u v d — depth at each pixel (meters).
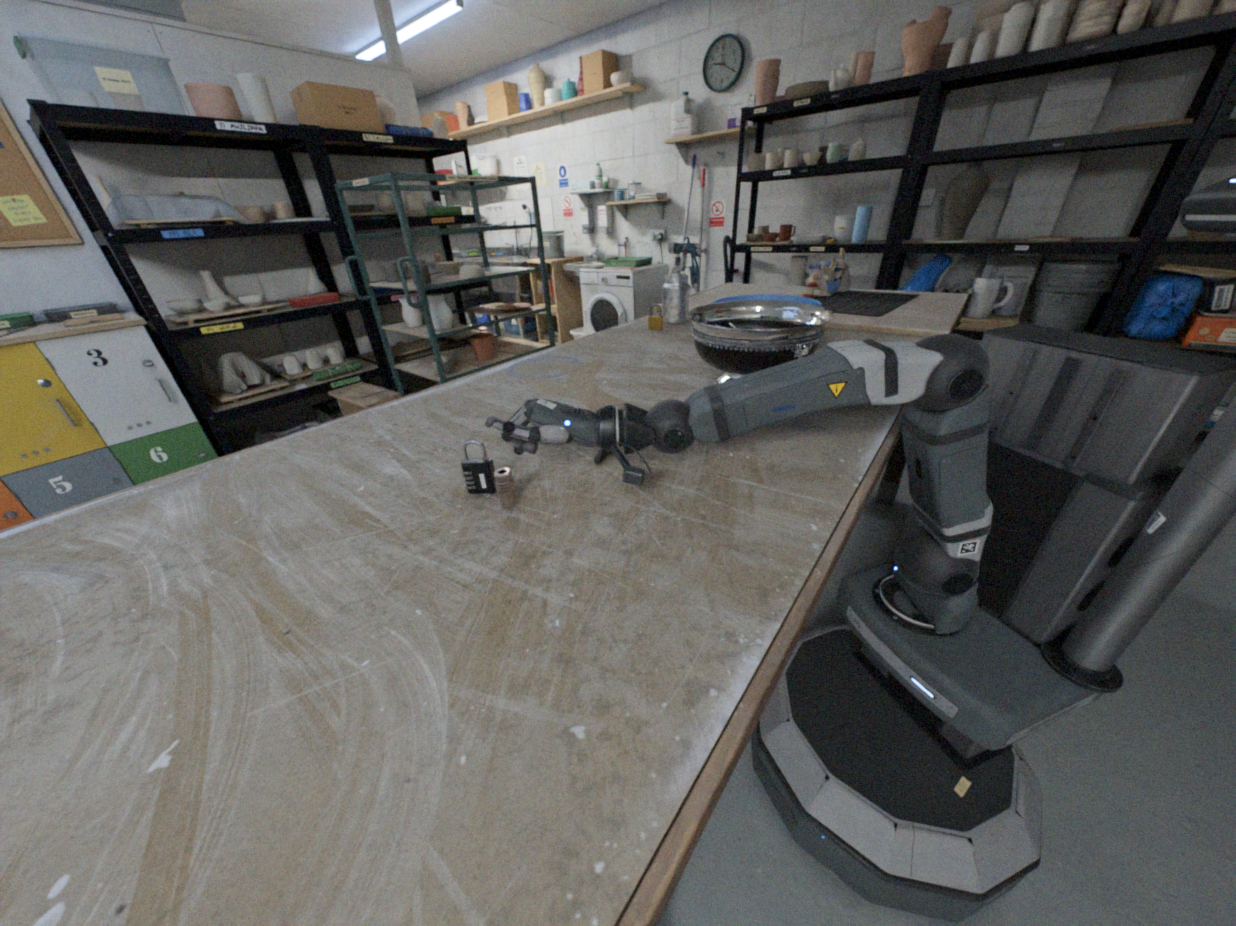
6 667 0.410
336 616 0.443
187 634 0.433
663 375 1.045
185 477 0.721
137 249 2.044
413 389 3.023
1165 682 1.241
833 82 2.397
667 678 0.365
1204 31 1.668
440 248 3.145
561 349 1.302
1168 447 0.543
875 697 0.992
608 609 0.433
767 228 3.083
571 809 0.288
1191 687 1.224
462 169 5.024
